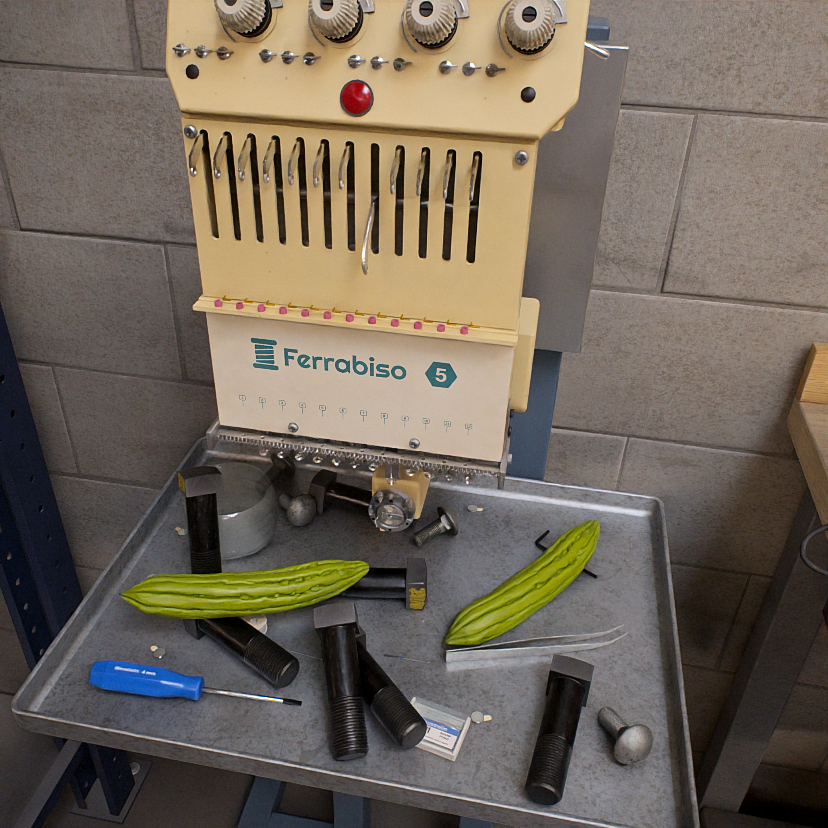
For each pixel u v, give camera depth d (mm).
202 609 621
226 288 537
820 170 829
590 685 628
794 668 1100
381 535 765
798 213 856
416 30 415
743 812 1413
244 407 588
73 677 621
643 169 862
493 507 804
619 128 844
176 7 459
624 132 846
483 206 474
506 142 454
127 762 1443
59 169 990
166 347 1105
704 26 779
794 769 1331
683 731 573
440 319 519
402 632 667
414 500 669
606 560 745
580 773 565
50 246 1052
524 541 763
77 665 631
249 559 733
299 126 471
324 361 553
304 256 513
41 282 1085
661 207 880
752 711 1160
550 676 605
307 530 768
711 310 932
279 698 606
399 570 688
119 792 1426
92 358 1139
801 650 1080
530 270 703
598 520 791
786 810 1388
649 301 940
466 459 606
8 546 1143
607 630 675
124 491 1271
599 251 919
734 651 1211
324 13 418
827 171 828
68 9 883
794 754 1309
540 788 534
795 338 932
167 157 955
